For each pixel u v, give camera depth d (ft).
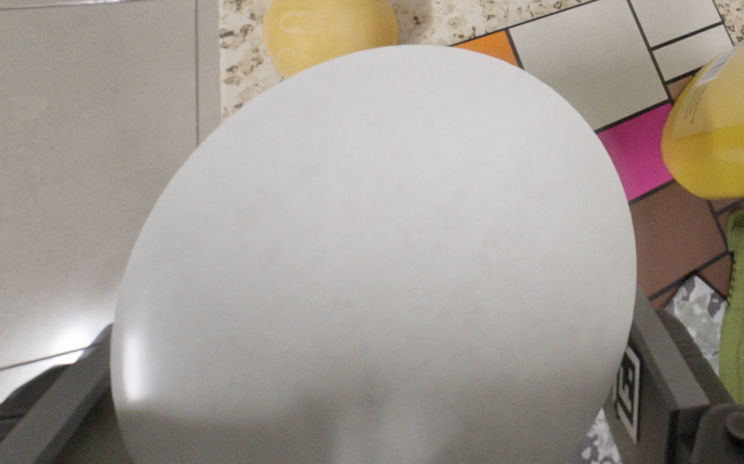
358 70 0.323
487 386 0.297
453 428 0.286
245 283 0.277
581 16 0.904
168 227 0.274
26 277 2.374
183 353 0.261
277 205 0.291
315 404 0.272
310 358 0.277
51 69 2.618
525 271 0.320
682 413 0.283
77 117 2.596
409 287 0.299
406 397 0.285
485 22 0.851
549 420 0.301
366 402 0.279
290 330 0.278
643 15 0.944
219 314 0.270
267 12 0.680
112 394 0.264
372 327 0.289
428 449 0.280
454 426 0.287
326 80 0.316
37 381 0.274
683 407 0.283
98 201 2.530
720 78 0.771
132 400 0.251
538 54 0.859
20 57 2.593
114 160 2.594
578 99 0.859
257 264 0.281
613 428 0.352
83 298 2.414
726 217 0.883
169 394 0.256
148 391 0.254
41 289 2.378
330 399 0.274
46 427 0.235
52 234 2.443
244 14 0.742
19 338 2.311
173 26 2.839
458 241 0.314
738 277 0.794
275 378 0.270
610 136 0.858
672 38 0.949
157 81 2.745
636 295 0.378
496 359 0.302
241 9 0.743
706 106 0.753
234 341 0.269
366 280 0.294
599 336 0.322
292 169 0.298
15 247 2.391
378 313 0.291
